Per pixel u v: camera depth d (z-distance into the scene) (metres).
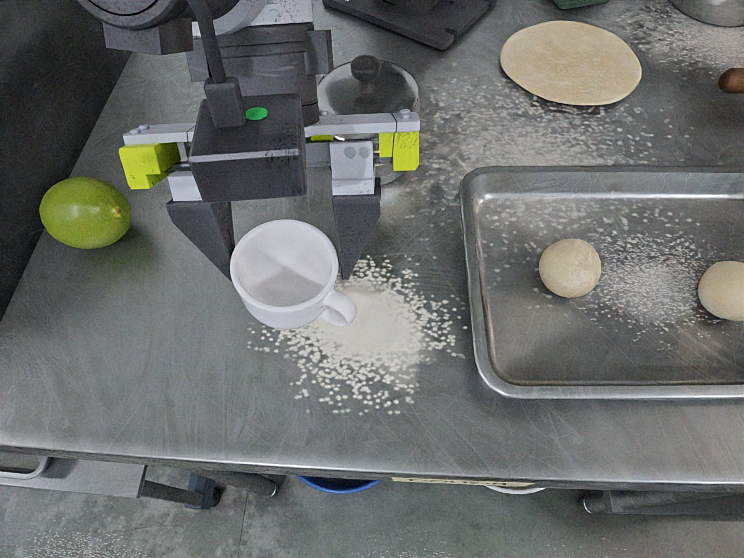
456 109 0.464
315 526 1.044
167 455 0.309
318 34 0.223
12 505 1.086
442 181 0.418
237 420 0.320
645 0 0.550
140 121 0.476
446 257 0.378
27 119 0.483
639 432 0.304
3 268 0.460
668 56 0.495
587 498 0.984
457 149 0.436
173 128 0.258
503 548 1.006
